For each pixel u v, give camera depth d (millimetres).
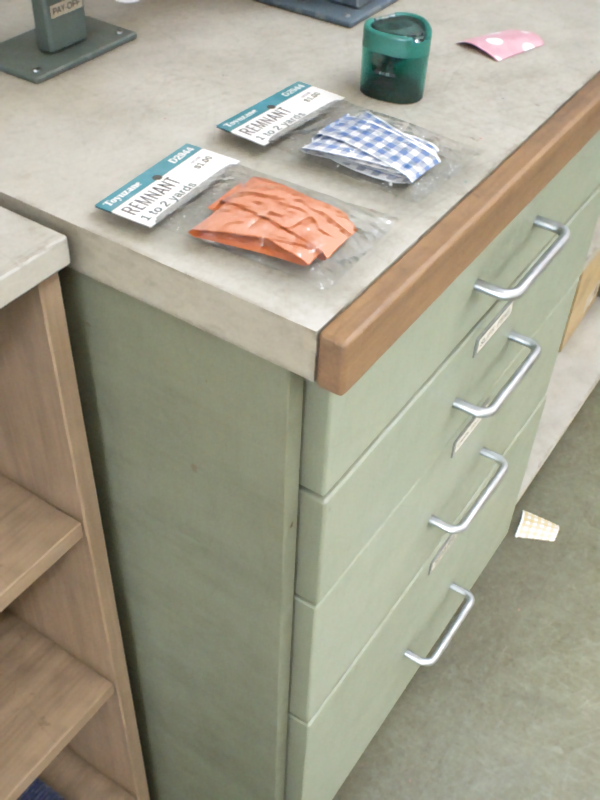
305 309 542
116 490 782
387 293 557
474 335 812
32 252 575
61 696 925
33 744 887
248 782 984
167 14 860
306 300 549
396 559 909
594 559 1551
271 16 865
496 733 1319
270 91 750
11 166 650
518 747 1305
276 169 660
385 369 658
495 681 1379
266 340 557
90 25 820
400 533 881
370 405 662
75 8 770
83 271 623
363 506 741
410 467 811
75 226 600
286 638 778
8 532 756
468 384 863
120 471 759
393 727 1320
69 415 686
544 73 794
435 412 807
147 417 689
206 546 748
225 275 564
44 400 685
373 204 630
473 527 1171
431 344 725
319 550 700
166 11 865
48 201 618
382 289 559
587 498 1649
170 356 629
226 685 877
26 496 785
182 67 778
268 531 683
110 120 705
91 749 1107
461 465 981
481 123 722
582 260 1071
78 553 806
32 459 753
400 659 1120
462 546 1160
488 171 668
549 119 733
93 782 1126
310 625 770
